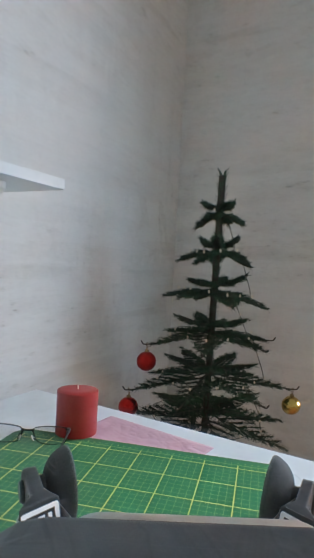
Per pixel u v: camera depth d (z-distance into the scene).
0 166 0.590
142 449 0.645
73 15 0.907
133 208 1.196
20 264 0.865
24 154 0.839
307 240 1.233
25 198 0.855
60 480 0.205
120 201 1.138
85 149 0.992
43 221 0.905
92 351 1.112
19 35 0.795
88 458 0.605
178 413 0.918
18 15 0.788
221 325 1.016
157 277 1.364
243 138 1.289
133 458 0.613
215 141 1.332
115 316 1.184
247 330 1.353
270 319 1.313
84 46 0.948
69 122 0.936
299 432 1.309
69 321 1.018
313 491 0.209
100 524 0.051
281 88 1.219
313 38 1.164
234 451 0.664
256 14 1.229
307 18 1.166
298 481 0.580
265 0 1.213
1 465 0.570
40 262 0.912
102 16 0.987
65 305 0.998
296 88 1.200
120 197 1.136
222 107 1.309
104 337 1.151
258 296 1.323
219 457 0.633
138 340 1.309
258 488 0.549
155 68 1.206
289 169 1.234
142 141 1.194
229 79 1.289
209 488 0.542
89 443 0.655
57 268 0.960
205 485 0.549
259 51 1.237
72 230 0.987
